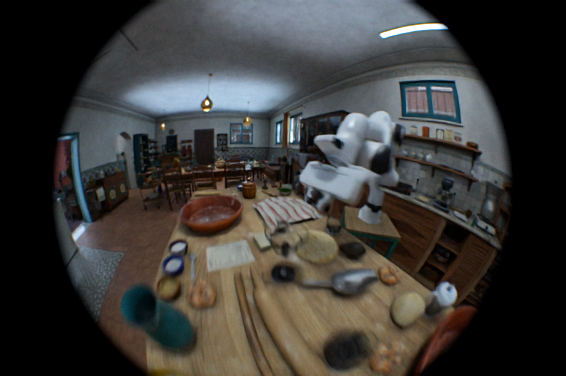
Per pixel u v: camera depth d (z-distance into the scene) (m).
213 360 0.096
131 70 0.669
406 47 0.550
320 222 0.700
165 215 1.984
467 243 0.339
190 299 0.221
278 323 0.187
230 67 1.880
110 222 1.198
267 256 0.454
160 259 1.059
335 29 0.798
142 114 2.909
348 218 0.881
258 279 0.315
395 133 0.482
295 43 1.242
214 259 0.404
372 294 0.272
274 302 0.239
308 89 2.987
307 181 0.381
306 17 0.673
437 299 0.105
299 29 0.917
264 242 0.487
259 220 0.695
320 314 0.242
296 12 0.601
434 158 0.996
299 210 0.758
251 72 2.187
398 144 1.494
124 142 2.461
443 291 0.103
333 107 2.615
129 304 0.067
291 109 4.380
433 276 0.648
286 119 4.385
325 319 0.226
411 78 0.915
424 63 0.571
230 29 0.835
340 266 0.404
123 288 0.451
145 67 0.859
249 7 0.491
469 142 0.397
